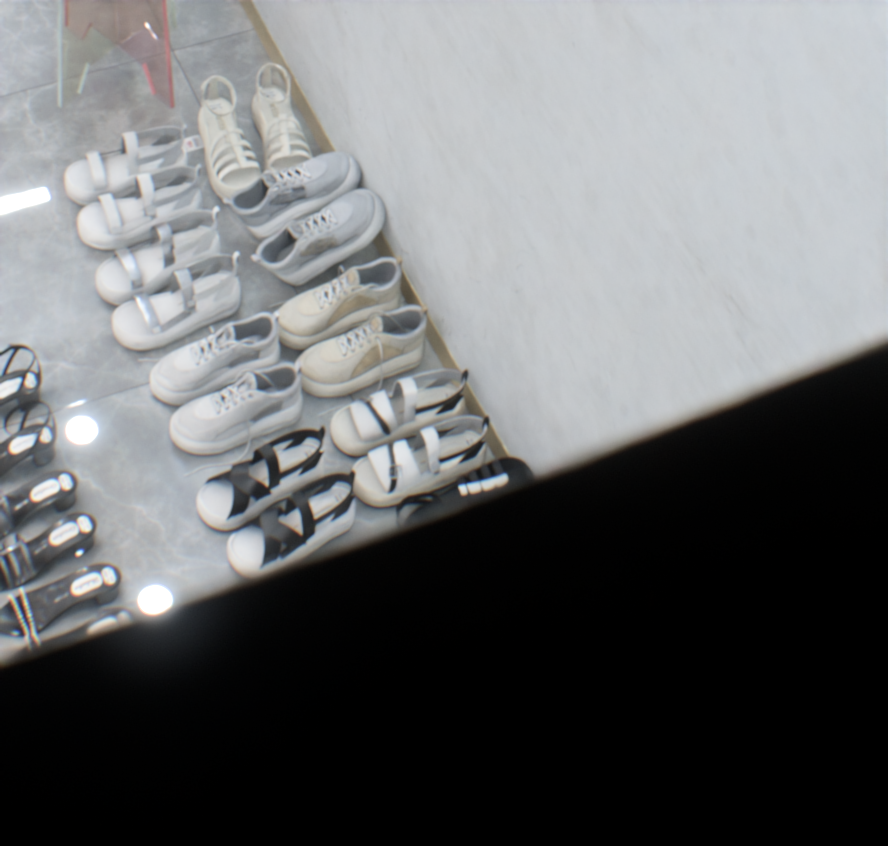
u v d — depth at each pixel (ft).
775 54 7.189
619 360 9.249
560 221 9.472
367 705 0.355
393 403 11.278
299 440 10.876
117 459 10.947
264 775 0.342
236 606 0.367
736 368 8.135
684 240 8.284
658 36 8.021
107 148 12.628
